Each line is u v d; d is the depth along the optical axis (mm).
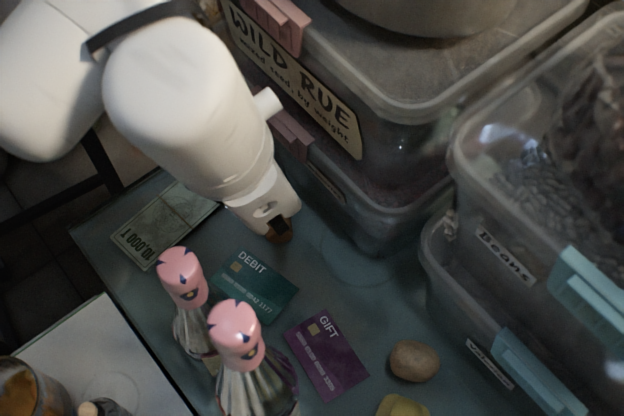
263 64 617
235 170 410
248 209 474
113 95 334
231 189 440
